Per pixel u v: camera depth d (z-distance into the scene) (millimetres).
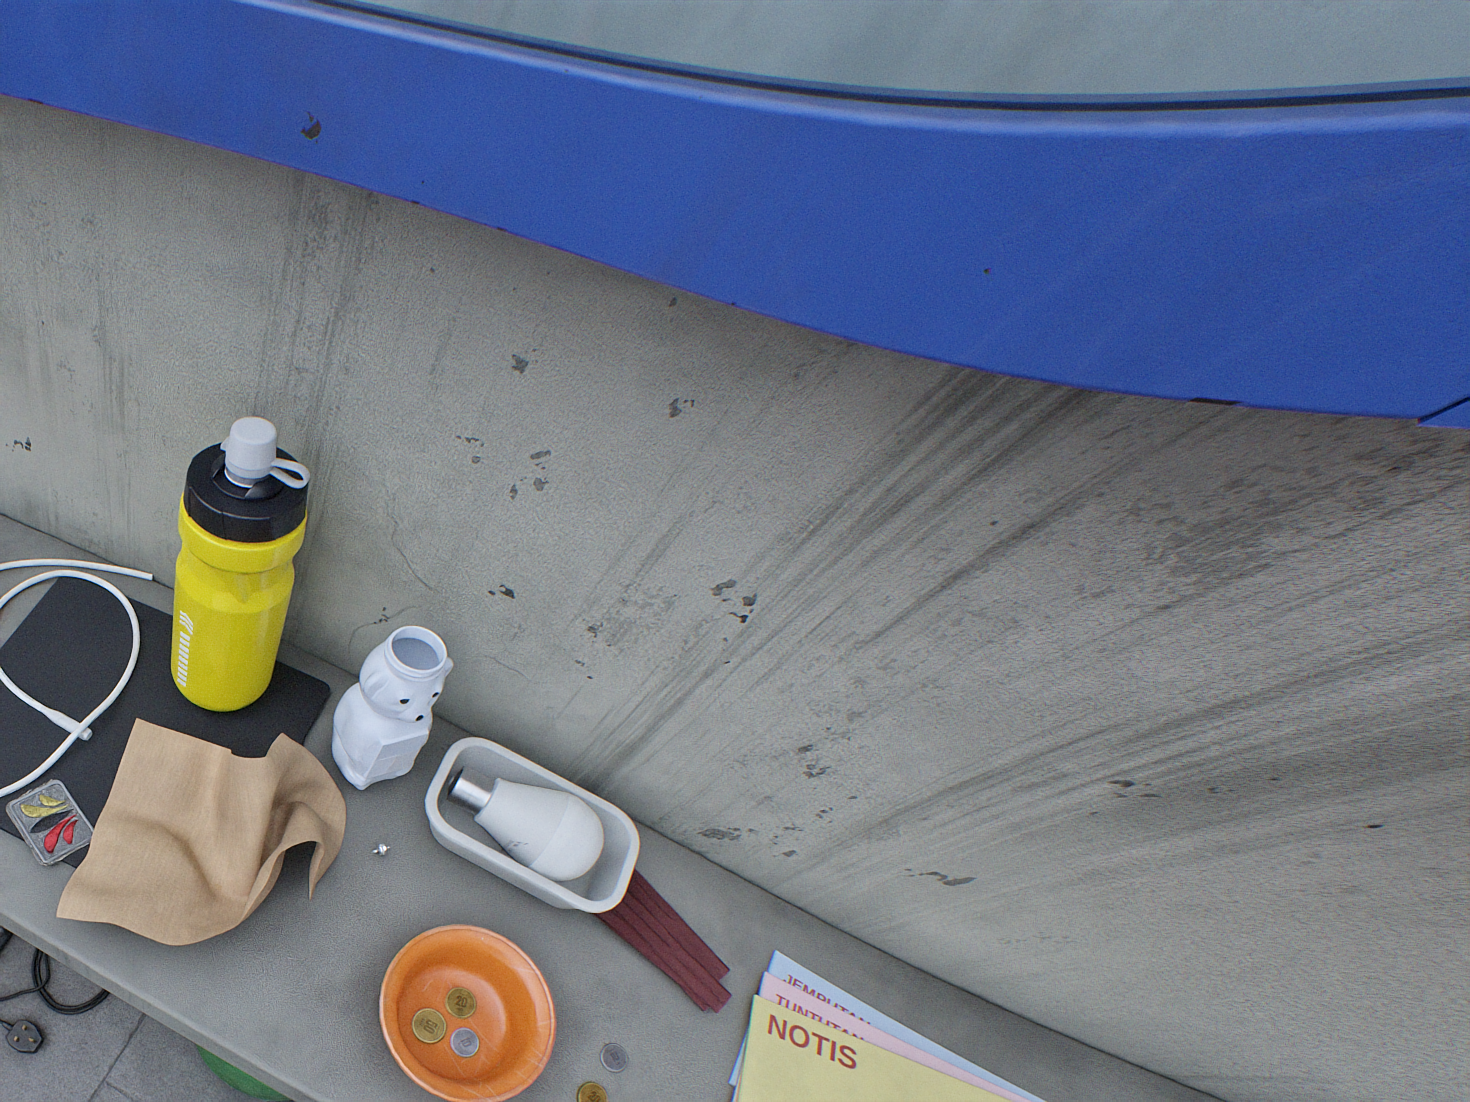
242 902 513
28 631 610
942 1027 472
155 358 459
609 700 477
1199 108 169
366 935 507
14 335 500
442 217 312
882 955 494
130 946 506
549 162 215
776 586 356
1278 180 169
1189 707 309
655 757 490
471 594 476
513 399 361
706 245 211
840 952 495
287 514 401
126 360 471
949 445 279
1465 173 164
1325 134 165
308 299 377
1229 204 172
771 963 491
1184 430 253
